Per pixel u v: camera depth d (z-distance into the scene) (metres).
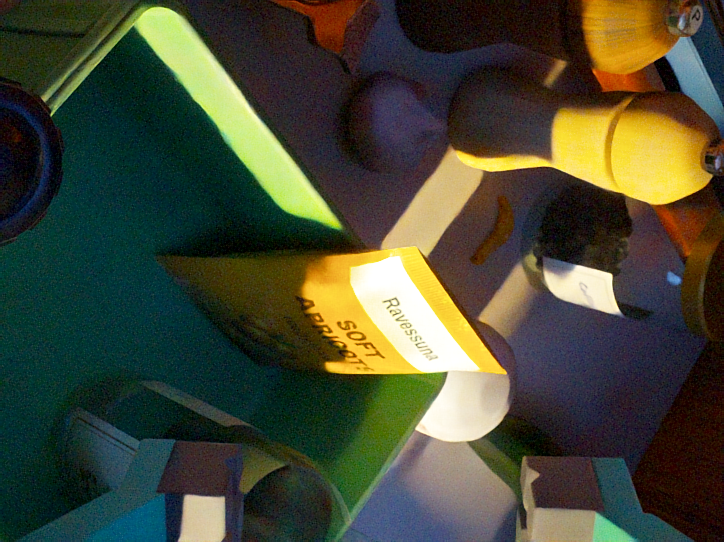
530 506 0.162
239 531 0.175
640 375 0.804
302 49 0.528
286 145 0.424
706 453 0.810
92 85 0.452
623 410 0.798
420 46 0.569
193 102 0.426
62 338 0.468
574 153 0.555
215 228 0.510
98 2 0.384
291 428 0.536
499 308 0.674
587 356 0.751
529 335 0.701
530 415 0.720
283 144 0.421
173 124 0.453
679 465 0.815
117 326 0.486
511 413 0.706
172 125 0.455
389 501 0.643
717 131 0.532
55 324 0.464
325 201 0.441
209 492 0.158
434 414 0.573
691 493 0.798
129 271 0.484
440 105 0.601
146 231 0.485
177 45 0.394
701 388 0.842
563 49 0.504
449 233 0.628
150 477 0.161
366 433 0.515
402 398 0.519
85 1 0.390
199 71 0.401
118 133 0.465
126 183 0.473
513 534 0.736
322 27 0.465
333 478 0.508
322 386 0.543
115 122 0.463
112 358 0.487
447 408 0.569
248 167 0.448
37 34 0.392
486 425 0.585
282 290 0.455
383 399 0.523
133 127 0.469
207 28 0.489
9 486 0.466
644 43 0.480
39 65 0.374
